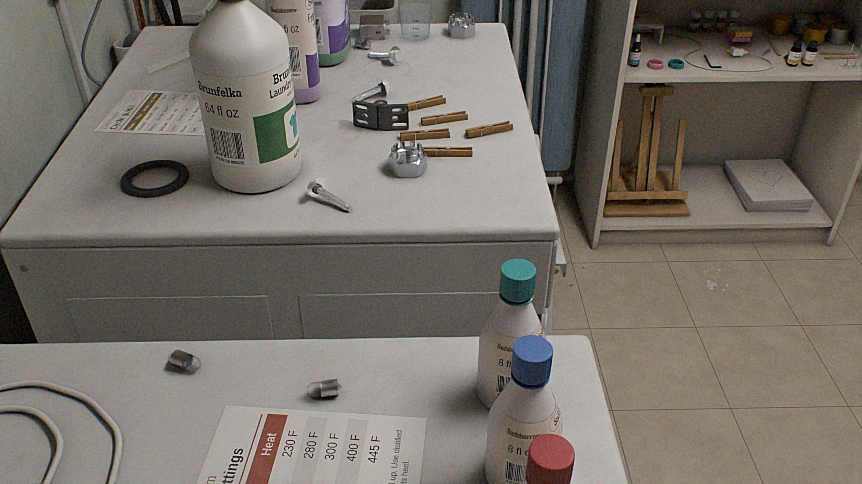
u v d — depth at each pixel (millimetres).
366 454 696
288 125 1007
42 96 1305
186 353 777
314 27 1188
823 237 2582
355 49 1414
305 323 1053
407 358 792
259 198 1026
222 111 960
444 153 1107
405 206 1011
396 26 1501
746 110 2692
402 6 2478
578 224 2672
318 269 1001
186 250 978
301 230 970
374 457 694
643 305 2339
